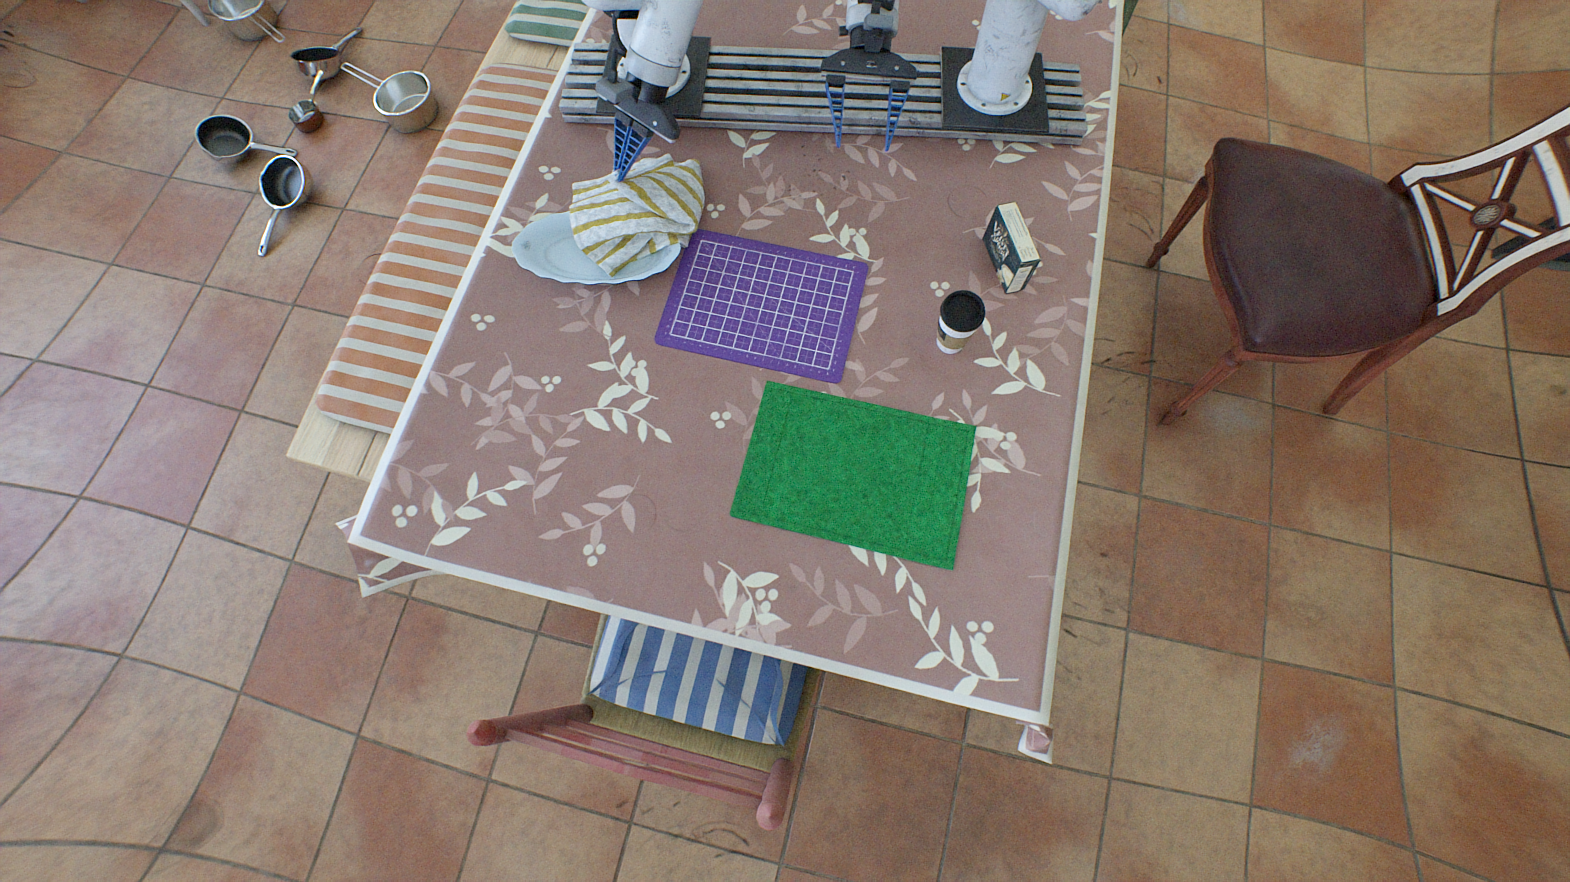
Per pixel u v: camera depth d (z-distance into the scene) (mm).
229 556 1886
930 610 1087
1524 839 1641
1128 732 1721
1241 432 1976
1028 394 1202
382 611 1838
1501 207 1473
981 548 1118
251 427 2013
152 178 2326
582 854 1645
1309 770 1678
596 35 1479
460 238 1623
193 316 2141
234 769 1704
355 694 1767
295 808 1674
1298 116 2357
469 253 1610
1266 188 1613
